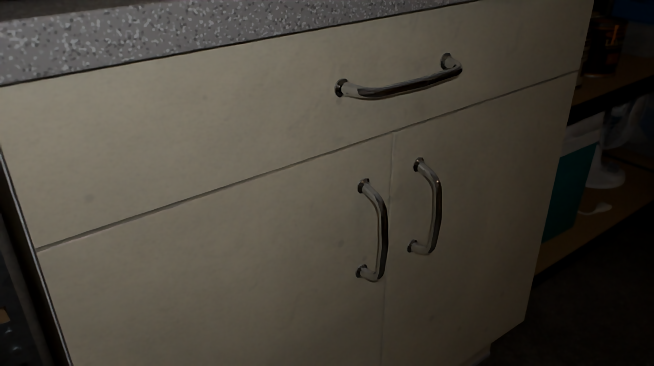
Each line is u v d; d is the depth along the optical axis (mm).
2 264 514
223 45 471
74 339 494
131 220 484
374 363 822
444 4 573
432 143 700
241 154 527
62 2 397
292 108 542
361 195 656
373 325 780
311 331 699
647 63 1314
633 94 1211
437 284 844
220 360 619
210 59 469
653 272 1481
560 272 1486
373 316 771
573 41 811
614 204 1548
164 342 559
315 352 722
